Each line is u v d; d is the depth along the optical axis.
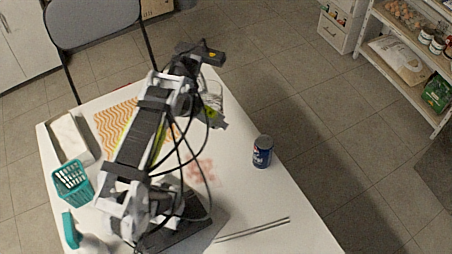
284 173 1.060
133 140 0.604
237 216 0.977
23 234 1.642
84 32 1.410
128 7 1.431
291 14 2.786
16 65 2.097
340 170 1.886
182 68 0.724
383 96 2.224
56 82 2.353
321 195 1.797
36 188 1.824
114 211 0.534
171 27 2.689
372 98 2.212
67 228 0.711
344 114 2.130
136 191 0.550
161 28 2.685
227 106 1.226
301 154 1.958
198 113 0.835
